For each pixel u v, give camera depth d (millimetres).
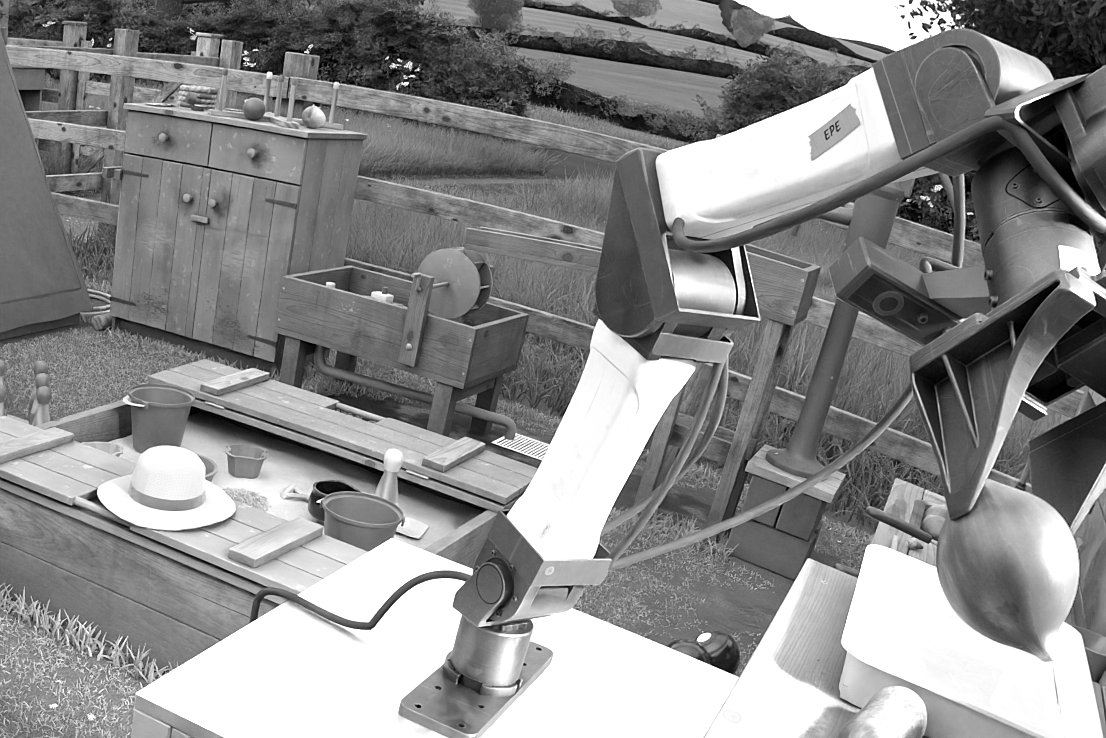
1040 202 459
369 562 1182
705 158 643
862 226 2724
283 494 2753
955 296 522
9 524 2461
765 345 2976
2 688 2248
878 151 531
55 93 7177
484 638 936
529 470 2745
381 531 2322
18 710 2190
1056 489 488
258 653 998
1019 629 459
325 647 1019
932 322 552
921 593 1151
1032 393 500
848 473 4013
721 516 3262
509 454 3803
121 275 4401
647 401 757
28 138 4366
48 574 2448
